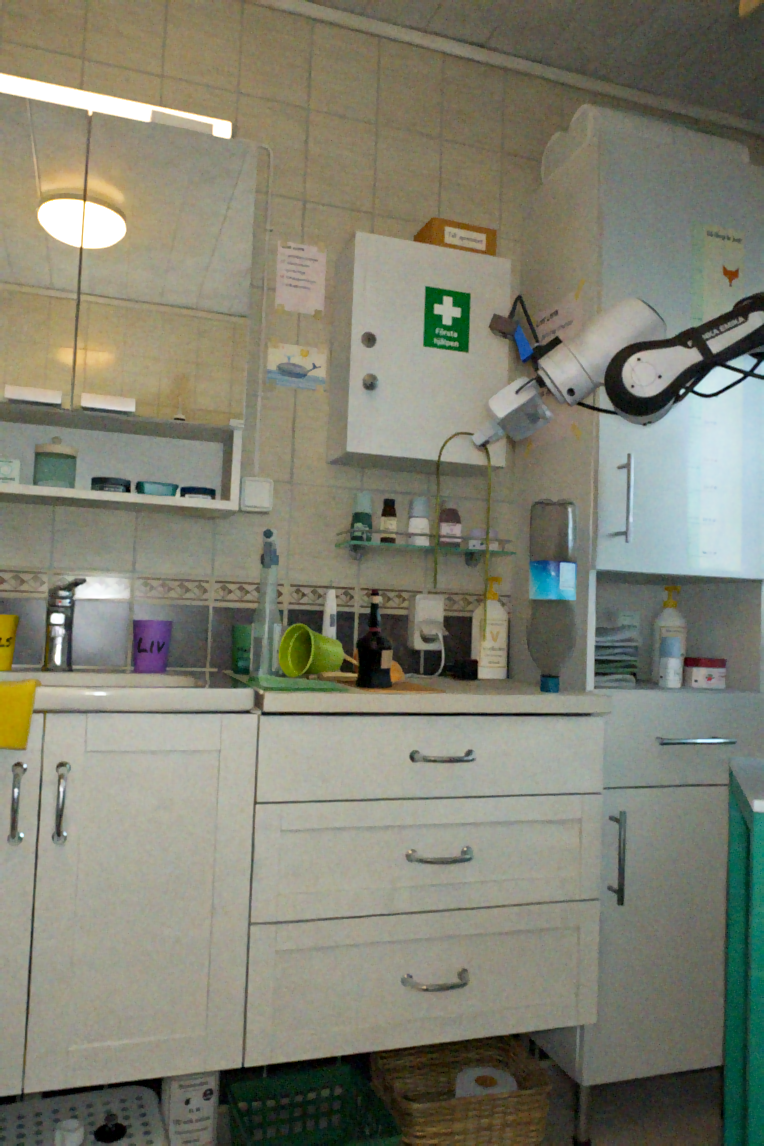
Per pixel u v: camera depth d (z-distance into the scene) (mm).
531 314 1944
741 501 1755
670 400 1190
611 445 1664
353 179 1896
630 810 1641
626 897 1629
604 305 1674
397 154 1932
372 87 1921
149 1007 1266
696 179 1757
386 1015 1379
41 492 1524
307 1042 1329
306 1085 1619
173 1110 1537
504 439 1805
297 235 1851
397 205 1926
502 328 1340
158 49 1775
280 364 1823
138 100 1758
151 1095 1449
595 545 1647
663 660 1791
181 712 1305
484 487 1962
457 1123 1640
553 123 2063
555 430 1812
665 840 1662
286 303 1834
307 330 1848
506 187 2015
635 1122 1726
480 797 1442
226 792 1308
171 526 1740
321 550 1835
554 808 1480
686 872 1674
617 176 1698
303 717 1351
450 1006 1413
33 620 1650
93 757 1258
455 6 1874
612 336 1269
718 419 1746
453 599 1925
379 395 1722
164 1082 1547
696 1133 1694
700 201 1758
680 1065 1650
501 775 1452
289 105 1859
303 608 1818
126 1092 1455
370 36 1925
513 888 1450
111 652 1692
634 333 1266
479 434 1352
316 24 1886
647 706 1663
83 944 1242
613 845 1626
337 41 1900
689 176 1752
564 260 1817
